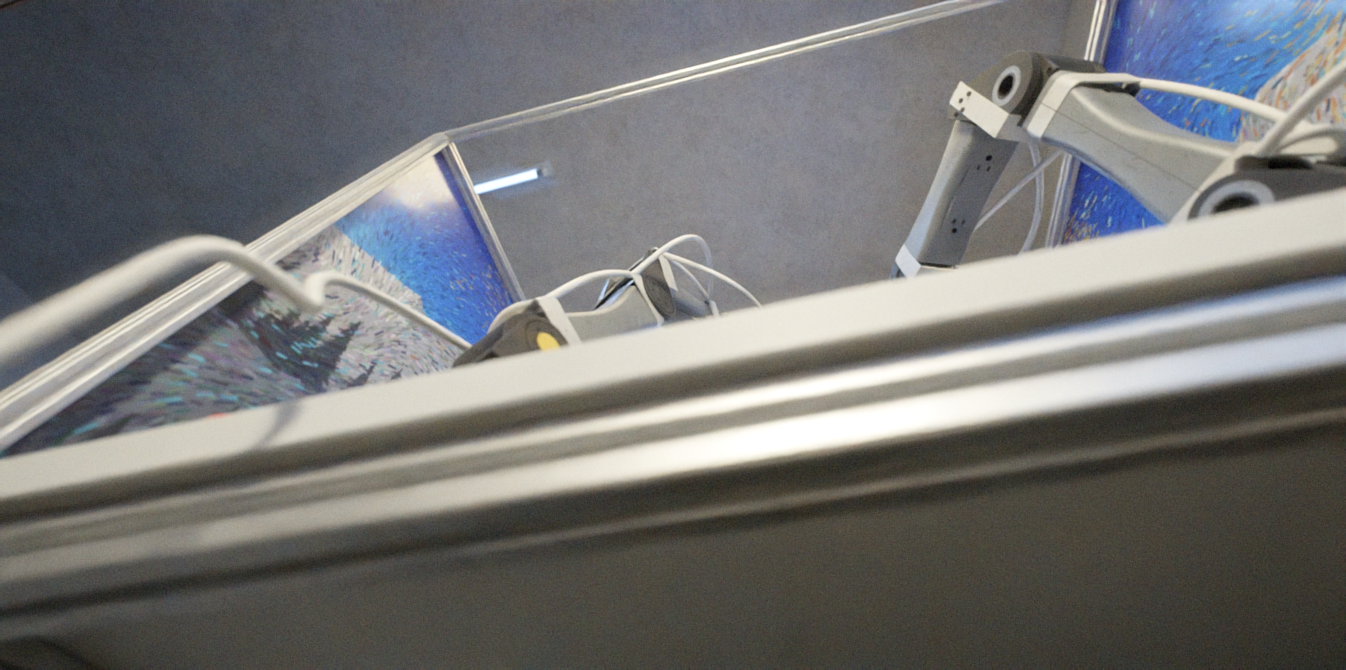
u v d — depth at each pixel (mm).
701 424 164
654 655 288
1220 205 302
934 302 167
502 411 178
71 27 1716
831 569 239
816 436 144
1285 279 152
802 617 265
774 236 2199
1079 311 158
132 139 1926
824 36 788
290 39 1747
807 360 167
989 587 251
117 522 188
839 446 141
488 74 1820
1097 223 897
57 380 308
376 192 649
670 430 166
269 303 485
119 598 183
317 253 556
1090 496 211
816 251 2244
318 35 1742
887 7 1724
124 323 360
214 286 420
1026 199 2123
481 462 173
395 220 708
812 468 145
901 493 152
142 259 147
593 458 157
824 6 1719
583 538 163
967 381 156
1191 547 234
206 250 164
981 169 573
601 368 179
